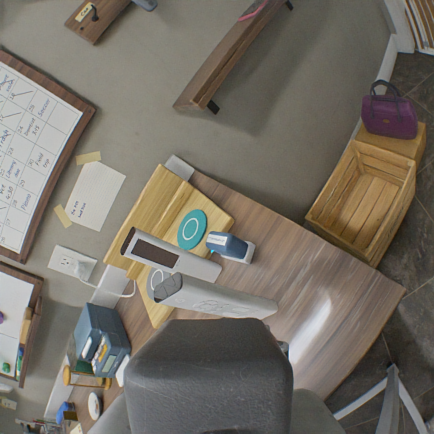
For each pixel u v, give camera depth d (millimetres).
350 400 630
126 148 491
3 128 322
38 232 445
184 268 344
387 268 759
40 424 514
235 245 330
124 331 518
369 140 865
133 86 444
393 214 649
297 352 247
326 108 788
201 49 482
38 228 442
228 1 454
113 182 502
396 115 664
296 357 245
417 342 550
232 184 687
